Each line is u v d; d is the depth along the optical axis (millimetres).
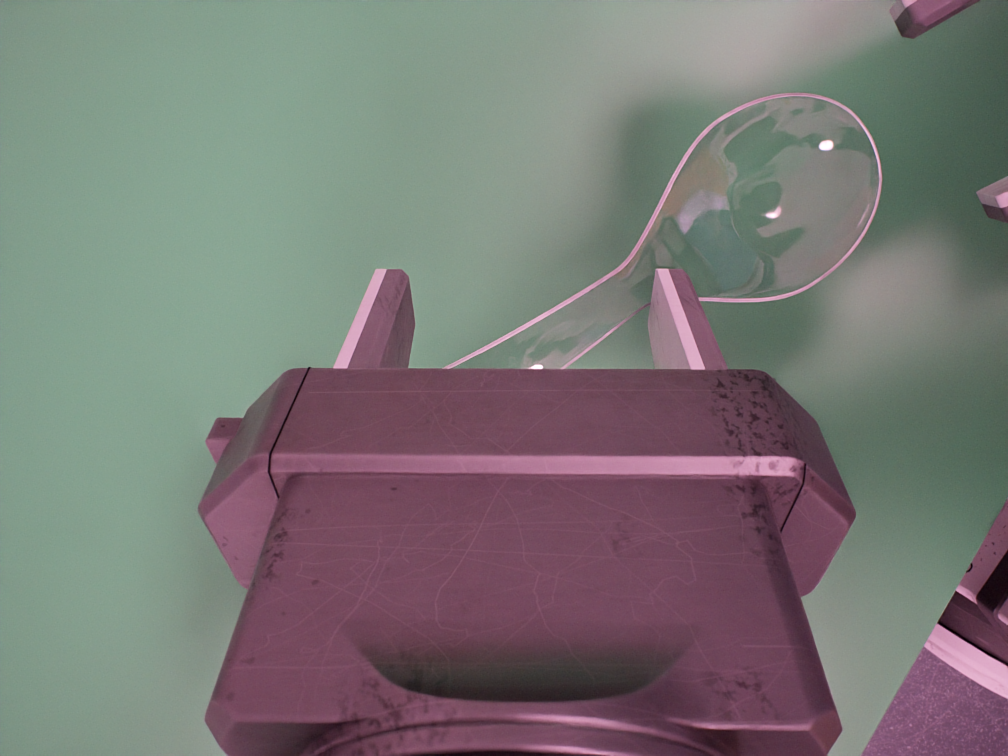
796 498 111
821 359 303
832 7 290
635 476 108
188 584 324
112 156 309
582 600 92
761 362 304
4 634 331
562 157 301
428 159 303
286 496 107
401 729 76
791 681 83
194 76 305
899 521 307
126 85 306
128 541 324
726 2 292
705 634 88
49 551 326
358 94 302
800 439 115
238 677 84
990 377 300
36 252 314
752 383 121
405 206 305
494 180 303
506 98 300
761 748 84
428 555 98
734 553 97
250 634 89
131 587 326
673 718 79
